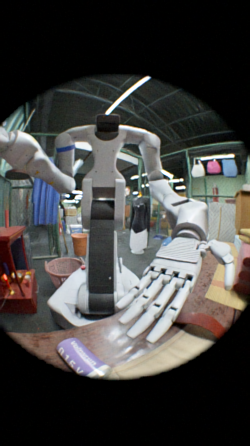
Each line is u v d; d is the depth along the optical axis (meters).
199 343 0.058
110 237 0.476
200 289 0.186
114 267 0.449
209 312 0.110
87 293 0.398
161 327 0.069
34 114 1.891
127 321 0.091
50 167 0.312
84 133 0.409
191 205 0.219
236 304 0.086
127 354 0.072
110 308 0.373
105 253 0.455
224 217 1.146
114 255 0.463
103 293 0.405
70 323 0.330
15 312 0.435
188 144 3.741
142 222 2.072
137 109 2.521
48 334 0.085
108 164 0.459
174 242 0.178
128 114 2.864
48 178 0.358
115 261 0.456
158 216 3.676
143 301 0.110
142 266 1.598
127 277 0.674
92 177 0.470
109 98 2.016
